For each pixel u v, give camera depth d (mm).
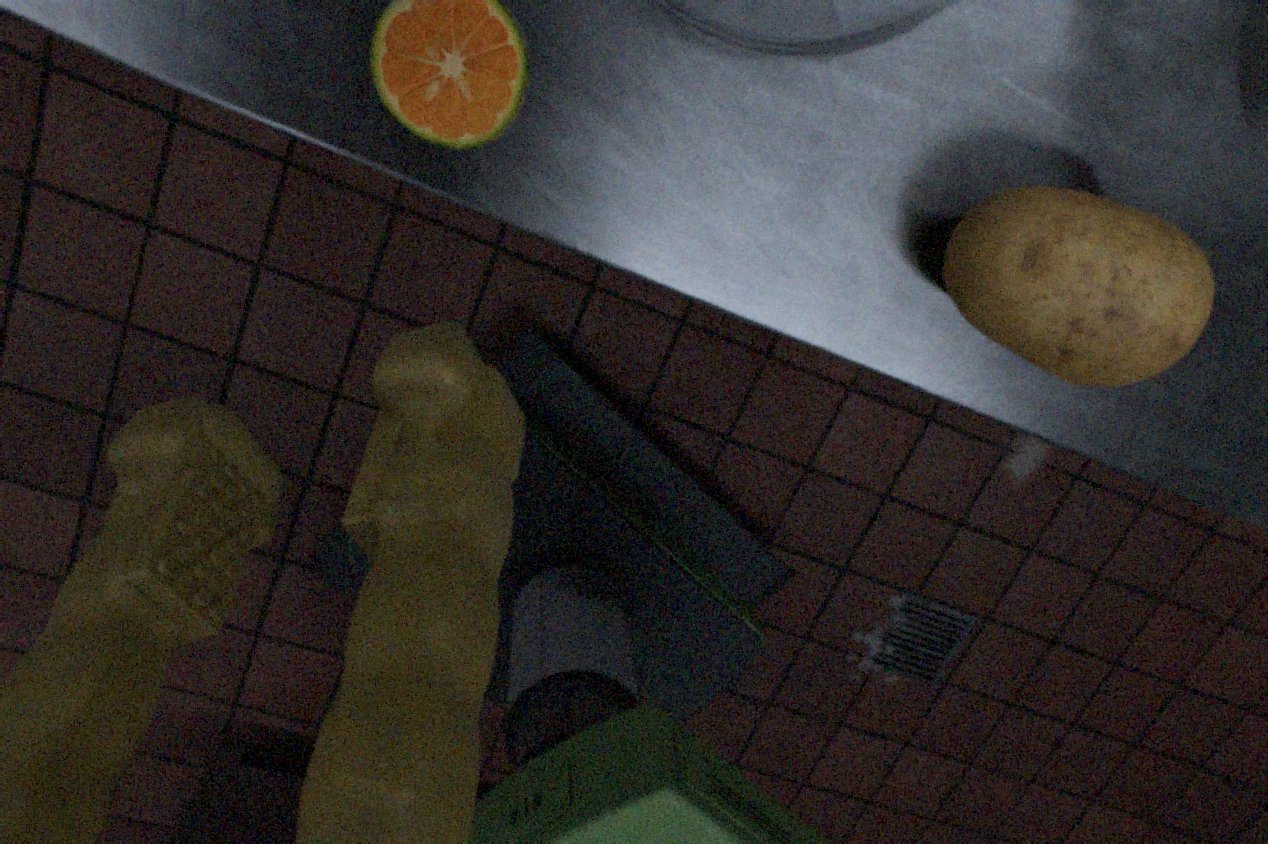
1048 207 301
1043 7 324
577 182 331
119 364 1233
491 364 1281
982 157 342
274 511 157
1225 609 1581
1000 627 1551
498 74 290
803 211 344
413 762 85
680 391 1326
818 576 1475
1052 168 347
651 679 1227
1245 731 1691
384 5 303
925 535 1464
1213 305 375
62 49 1082
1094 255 294
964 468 1423
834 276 355
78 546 1330
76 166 1131
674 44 317
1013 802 1713
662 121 326
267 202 1169
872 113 332
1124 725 1665
